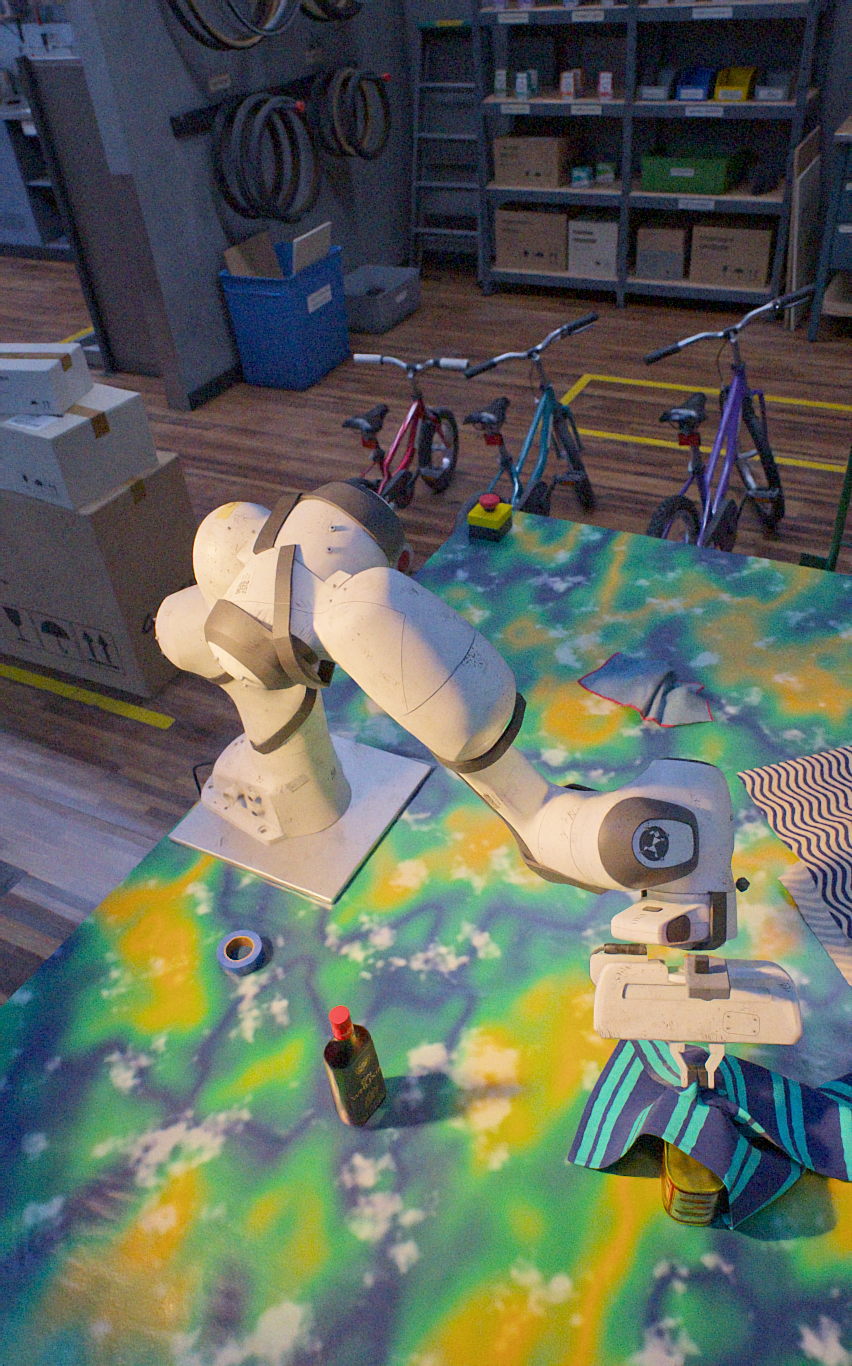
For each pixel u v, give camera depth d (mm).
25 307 5913
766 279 4912
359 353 4956
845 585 1804
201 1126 1081
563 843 970
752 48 4682
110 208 4397
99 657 2870
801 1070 1086
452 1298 933
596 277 5215
